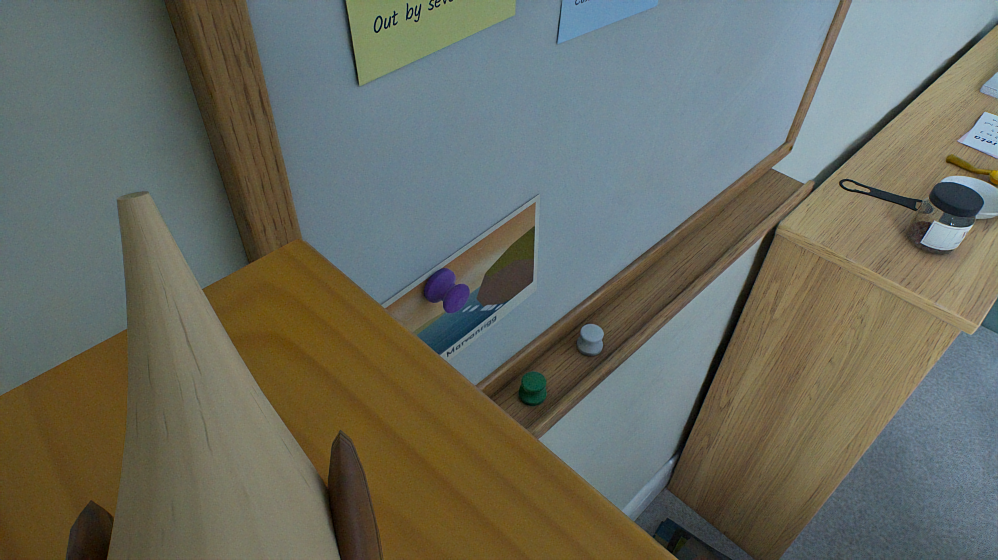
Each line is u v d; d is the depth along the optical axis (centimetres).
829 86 91.4
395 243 39.1
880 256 97.5
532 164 45.3
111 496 15.8
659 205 65.7
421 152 36.6
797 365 114.9
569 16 39.6
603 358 62.4
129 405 7.9
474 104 37.7
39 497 15.7
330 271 21.4
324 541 7.9
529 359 60.8
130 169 26.8
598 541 15.3
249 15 25.0
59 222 25.8
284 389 18.1
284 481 8.0
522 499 16.0
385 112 33.2
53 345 28.4
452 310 43.2
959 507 162.1
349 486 8.5
